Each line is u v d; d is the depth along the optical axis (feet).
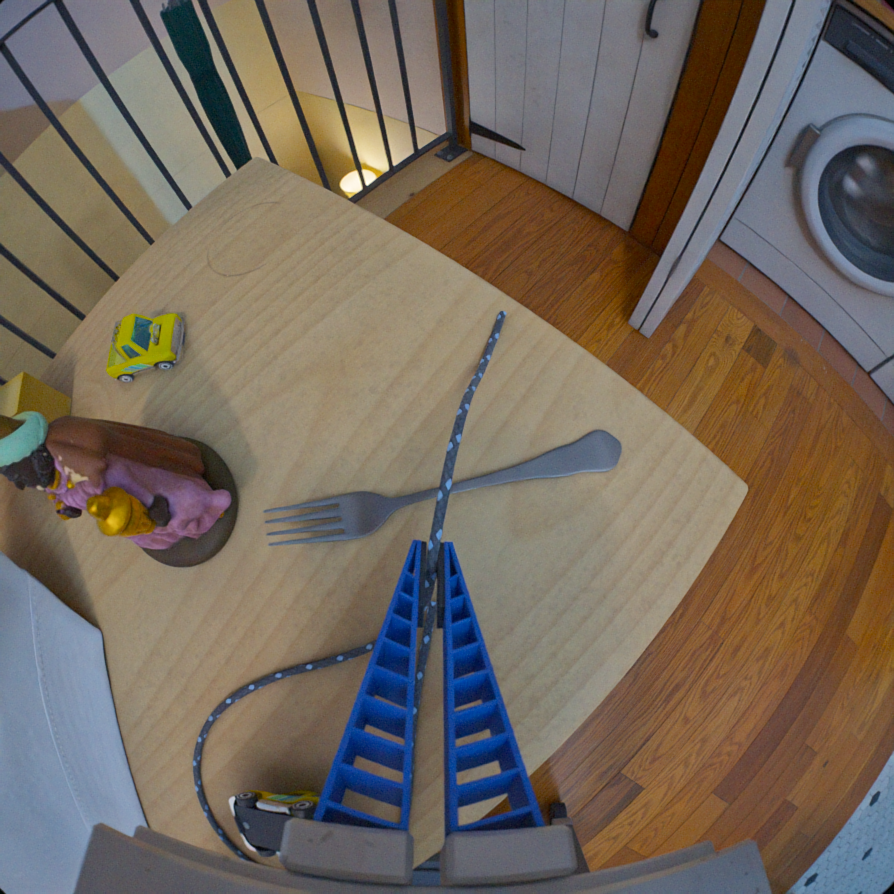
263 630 0.611
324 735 0.558
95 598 0.639
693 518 0.610
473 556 0.624
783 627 2.358
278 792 0.528
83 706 0.518
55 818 0.335
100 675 0.573
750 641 2.368
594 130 2.661
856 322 2.587
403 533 0.641
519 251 3.367
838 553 2.444
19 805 0.279
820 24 0.798
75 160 2.972
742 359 2.961
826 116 1.539
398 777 0.532
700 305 3.121
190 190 4.622
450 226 3.498
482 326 0.729
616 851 1.998
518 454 0.662
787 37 0.730
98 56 2.045
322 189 0.871
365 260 0.792
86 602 0.637
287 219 0.850
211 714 0.561
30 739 0.383
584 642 0.574
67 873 0.276
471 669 0.384
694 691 2.322
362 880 0.169
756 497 2.653
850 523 2.494
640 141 2.466
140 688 0.586
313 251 0.812
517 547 0.623
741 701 2.246
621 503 0.628
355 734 0.278
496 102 3.019
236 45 3.415
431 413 0.691
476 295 0.749
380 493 0.660
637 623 0.575
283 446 0.695
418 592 0.427
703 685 2.325
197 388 0.743
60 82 1.904
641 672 2.408
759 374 2.915
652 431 0.655
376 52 3.255
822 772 1.897
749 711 2.211
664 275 2.414
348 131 2.731
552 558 0.614
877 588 2.296
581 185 3.252
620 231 3.382
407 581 0.456
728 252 3.273
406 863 0.181
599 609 0.586
